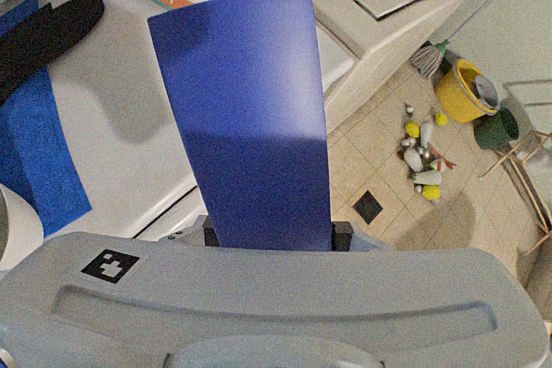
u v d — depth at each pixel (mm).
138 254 103
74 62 287
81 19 290
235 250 112
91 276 86
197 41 82
